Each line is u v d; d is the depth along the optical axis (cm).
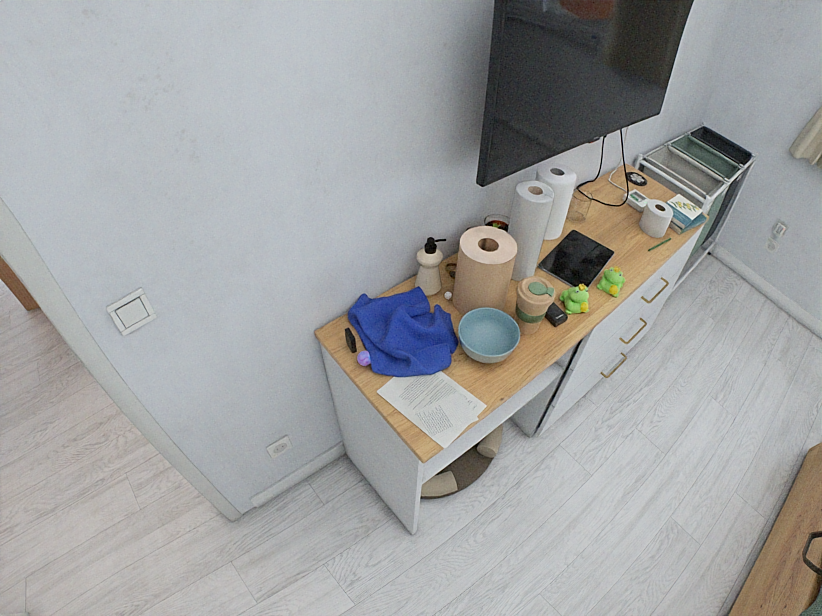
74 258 65.1
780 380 196.7
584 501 162.6
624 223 152.4
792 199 201.7
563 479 169.4
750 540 144.2
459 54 93.2
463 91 101.5
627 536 151.2
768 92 187.6
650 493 162.6
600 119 118.1
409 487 121.4
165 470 166.6
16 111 47.0
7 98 45.8
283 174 85.7
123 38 50.4
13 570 132.9
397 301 122.6
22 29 43.3
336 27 71.8
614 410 189.9
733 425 180.9
